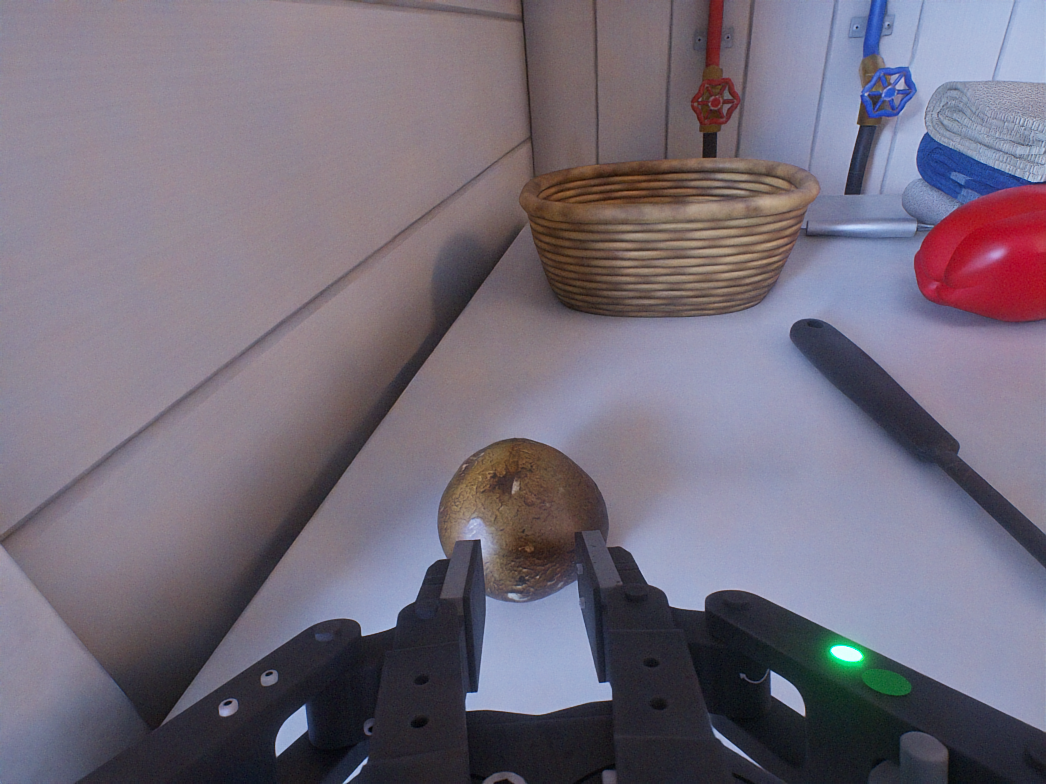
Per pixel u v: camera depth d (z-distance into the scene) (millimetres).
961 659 159
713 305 361
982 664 157
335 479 313
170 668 205
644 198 447
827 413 266
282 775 94
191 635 215
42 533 159
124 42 176
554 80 700
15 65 146
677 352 330
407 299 394
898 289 379
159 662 200
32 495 156
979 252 302
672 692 73
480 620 136
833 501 217
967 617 170
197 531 216
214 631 227
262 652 181
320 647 99
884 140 652
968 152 413
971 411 257
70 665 150
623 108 699
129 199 182
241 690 88
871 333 329
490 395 306
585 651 173
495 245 604
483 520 174
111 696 163
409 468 258
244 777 79
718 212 314
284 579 207
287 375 267
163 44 191
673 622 99
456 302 492
